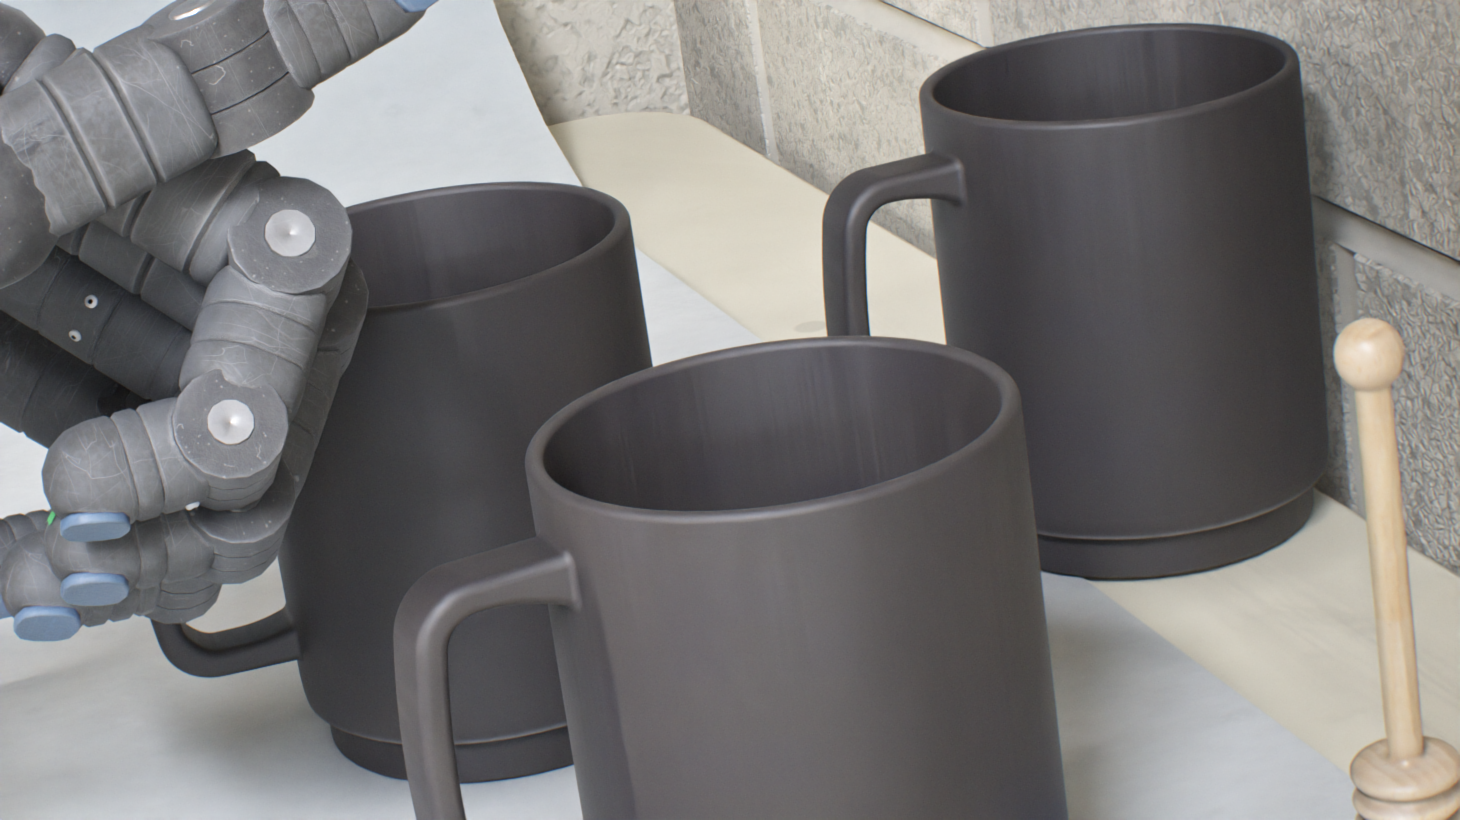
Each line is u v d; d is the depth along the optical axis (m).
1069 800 0.688
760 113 1.220
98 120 0.602
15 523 0.670
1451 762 0.618
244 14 0.607
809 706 0.578
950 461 0.577
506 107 1.168
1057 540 0.791
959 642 0.583
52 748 0.796
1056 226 0.761
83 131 0.601
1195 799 0.679
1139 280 0.759
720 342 0.991
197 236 0.627
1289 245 0.772
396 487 0.719
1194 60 0.821
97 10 1.176
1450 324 0.774
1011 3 0.980
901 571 0.575
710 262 1.068
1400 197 0.784
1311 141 0.821
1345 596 0.760
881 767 0.582
